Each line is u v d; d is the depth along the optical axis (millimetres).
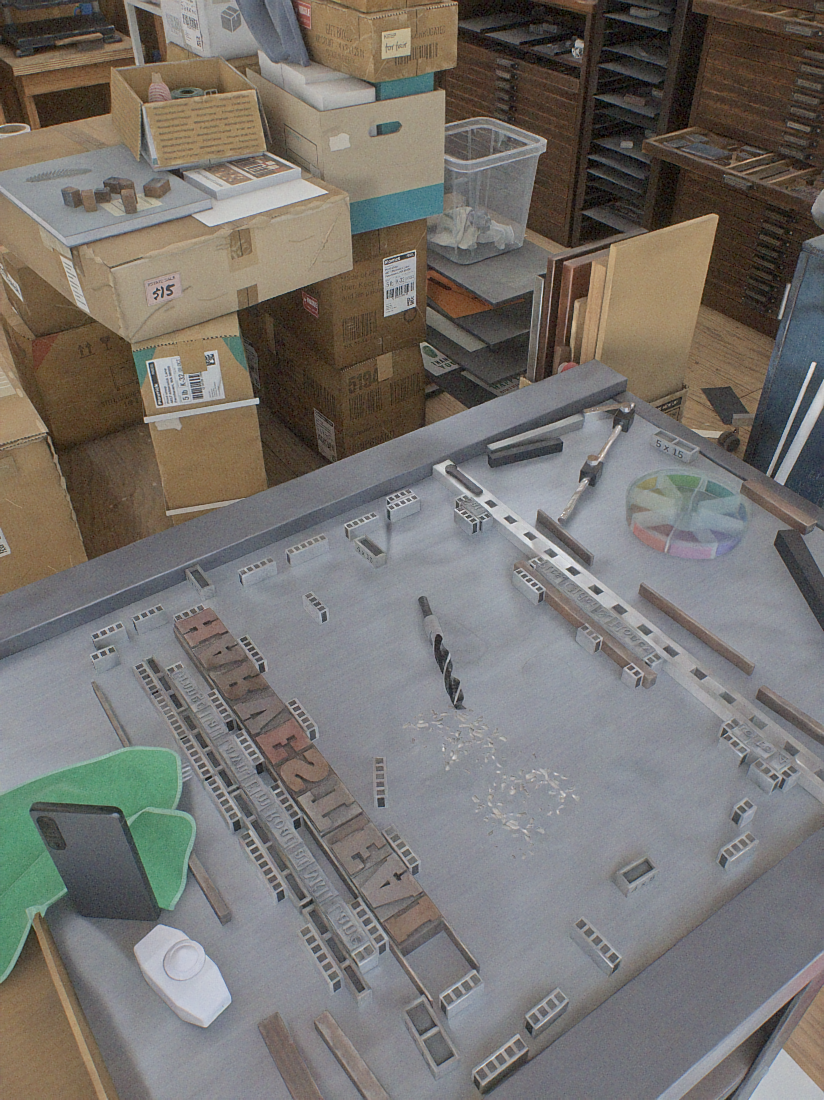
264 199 1891
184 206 1815
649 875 760
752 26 2823
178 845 784
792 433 1552
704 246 1476
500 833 809
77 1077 661
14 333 2567
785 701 897
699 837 805
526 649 972
